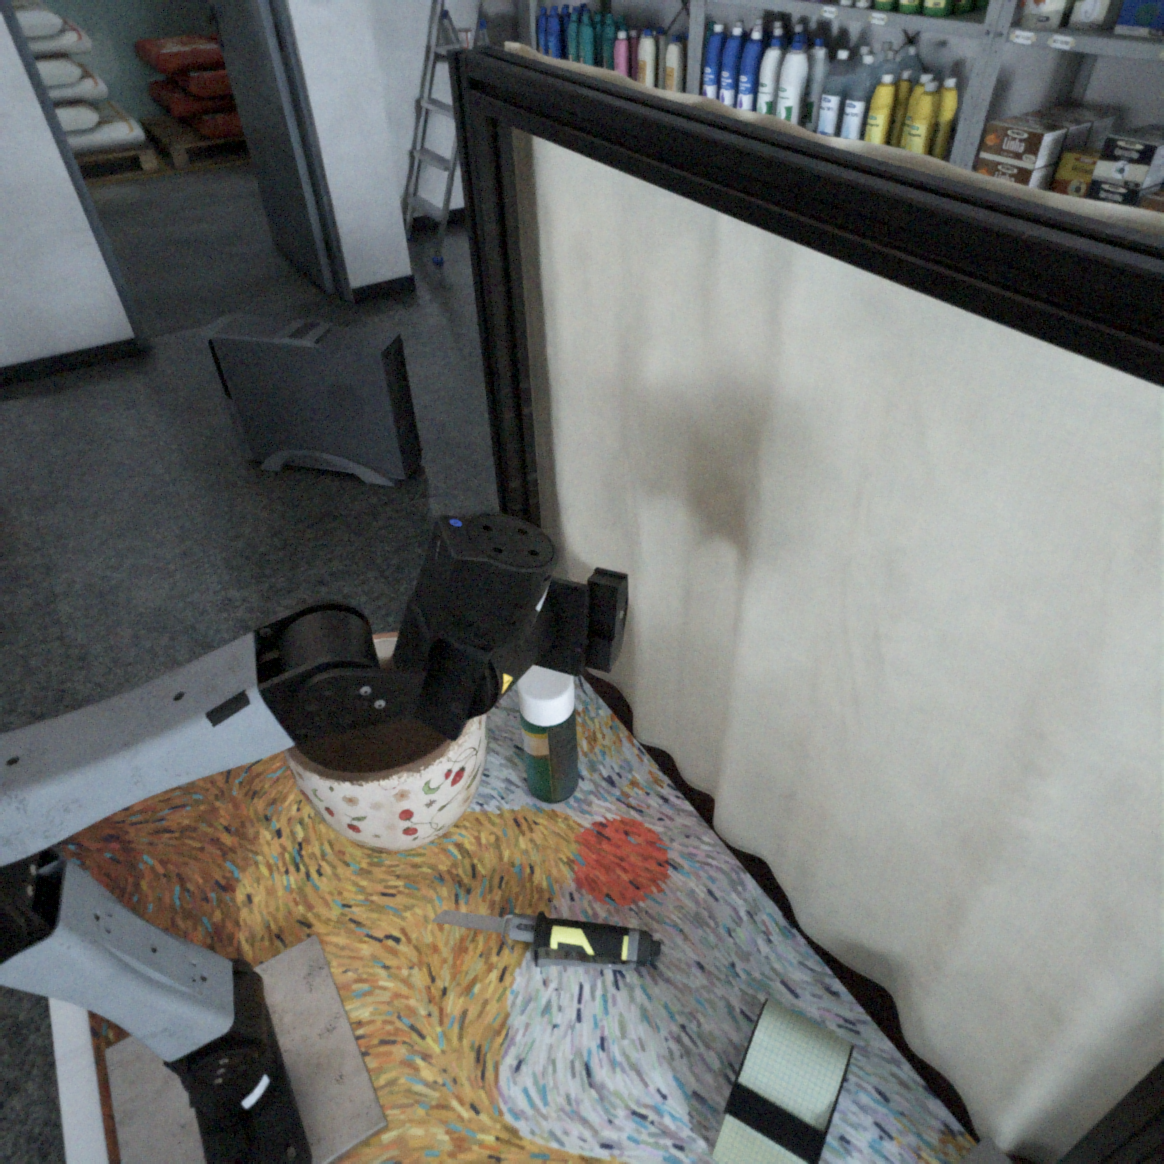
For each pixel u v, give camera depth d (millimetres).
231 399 2821
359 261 3962
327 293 4123
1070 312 362
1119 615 450
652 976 840
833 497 620
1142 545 428
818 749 746
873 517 582
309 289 4205
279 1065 764
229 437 3130
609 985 835
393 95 4403
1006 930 620
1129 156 1951
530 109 680
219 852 959
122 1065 782
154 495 2849
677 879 918
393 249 4017
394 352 2649
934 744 622
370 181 3799
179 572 2534
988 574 523
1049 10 1994
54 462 3021
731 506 733
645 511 837
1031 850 564
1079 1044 594
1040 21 2012
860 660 647
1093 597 467
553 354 919
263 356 2674
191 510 2778
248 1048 669
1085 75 2315
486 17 4444
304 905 907
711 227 623
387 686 485
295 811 997
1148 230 383
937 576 549
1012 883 591
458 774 842
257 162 4341
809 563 668
